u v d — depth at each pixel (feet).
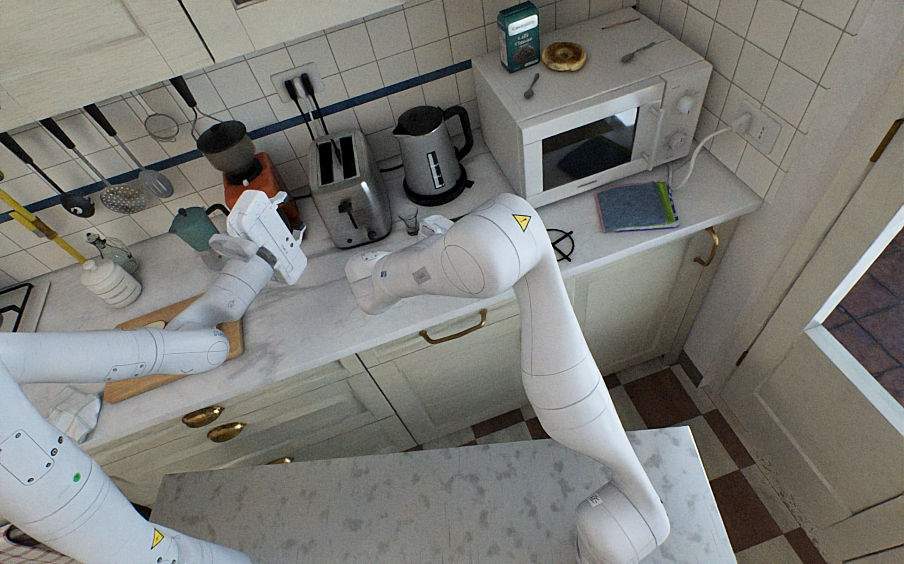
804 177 3.268
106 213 4.355
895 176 2.857
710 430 5.504
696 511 2.862
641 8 4.308
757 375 4.850
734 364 5.123
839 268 3.462
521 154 3.550
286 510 3.282
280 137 4.306
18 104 2.586
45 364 1.844
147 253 4.555
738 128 3.506
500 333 4.245
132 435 3.751
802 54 2.939
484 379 4.833
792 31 2.951
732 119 3.692
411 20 3.892
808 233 3.583
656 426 5.634
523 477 3.146
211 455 4.343
